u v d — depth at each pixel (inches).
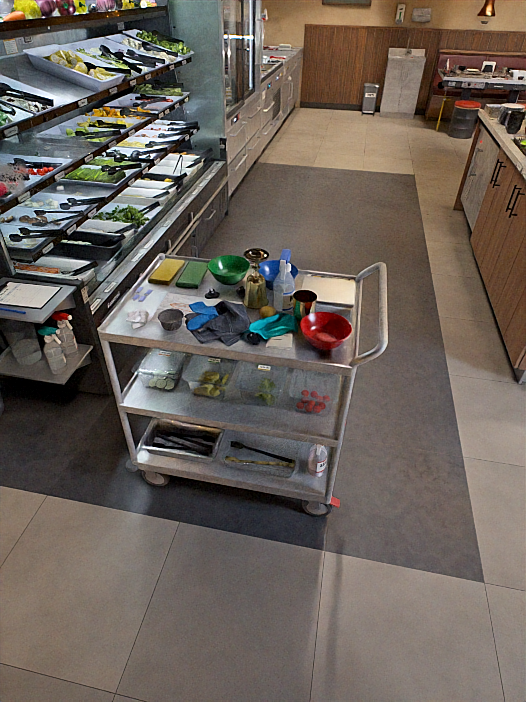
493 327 117.99
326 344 53.66
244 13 173.89
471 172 156.63
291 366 54.40
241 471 73.16
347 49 294.16
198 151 154.56
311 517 75.30
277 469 73.58
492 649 60.73
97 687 56.78
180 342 55.83
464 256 148.59
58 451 84.93
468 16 272.56
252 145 197.14
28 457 83.76
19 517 74.44
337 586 66.76
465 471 82.91
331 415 65.28
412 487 80.10
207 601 64.86
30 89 82.32
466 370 104.65
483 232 135.08
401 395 97.95
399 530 73.76
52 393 96.72
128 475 81.08
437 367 105.30
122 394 67.06
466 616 63.86
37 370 81.12
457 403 96.35
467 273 139.86
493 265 122.06
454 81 252.64
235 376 71.38
